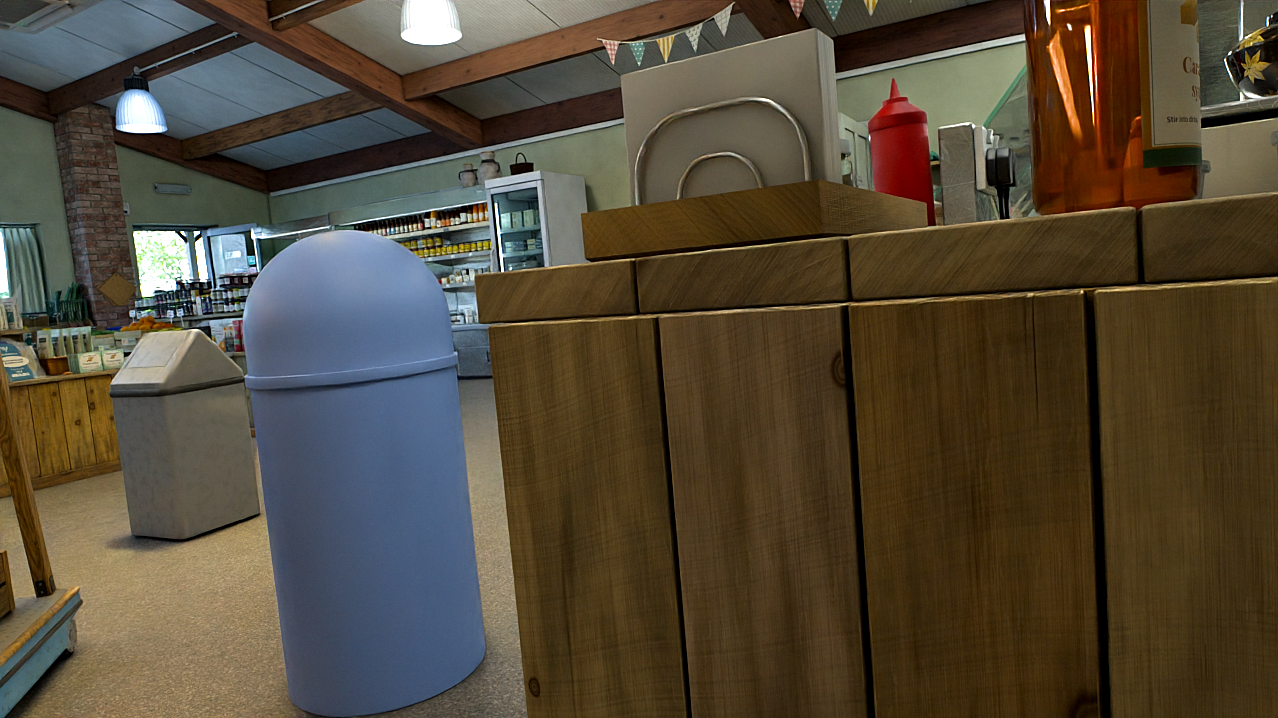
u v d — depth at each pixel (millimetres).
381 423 1676
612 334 484
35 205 8637
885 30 6598
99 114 8906
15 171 8488
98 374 4768
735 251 455
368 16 6827
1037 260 377
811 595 436
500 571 2512
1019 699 386
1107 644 381
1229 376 329
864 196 537
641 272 488
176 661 2055
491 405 6290
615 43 6622
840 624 429
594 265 505
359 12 6770
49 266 8733
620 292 497
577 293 514
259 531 3218
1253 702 338
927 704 409
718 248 493
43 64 7997
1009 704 389
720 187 540
